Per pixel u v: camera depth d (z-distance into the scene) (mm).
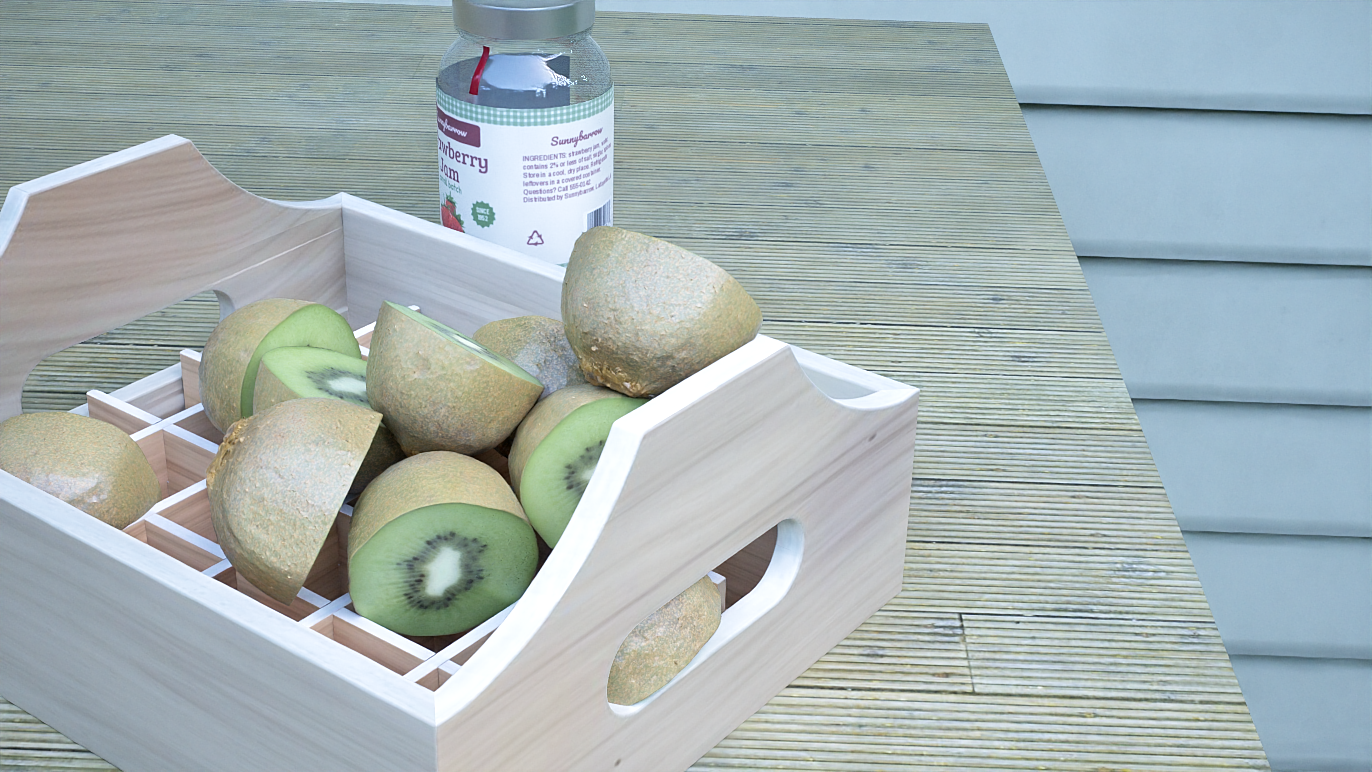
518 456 545
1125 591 644
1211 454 1490
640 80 1104
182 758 524
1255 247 1404
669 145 1010
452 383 533
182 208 665
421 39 1162
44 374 763
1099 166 1386
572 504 553
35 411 736
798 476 557
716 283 530
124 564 506
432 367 533
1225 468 1494
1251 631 1557
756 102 1075
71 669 544
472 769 466
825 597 595
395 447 575
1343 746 1608
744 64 1134
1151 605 637
